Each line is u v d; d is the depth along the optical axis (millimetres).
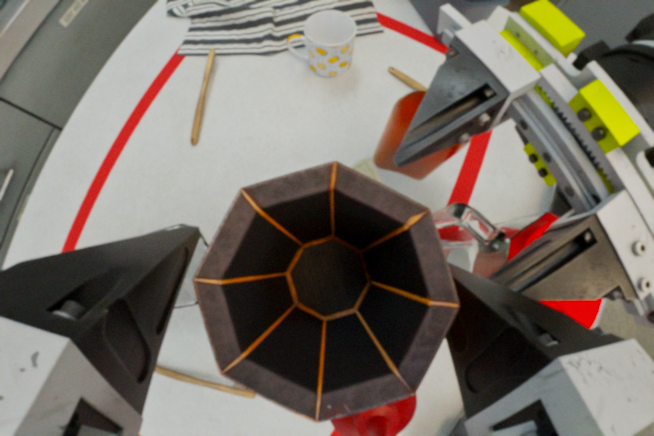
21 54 334
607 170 87
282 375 80
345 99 437
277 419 363
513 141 434
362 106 436
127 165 417
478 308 73
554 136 104
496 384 59
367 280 158
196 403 363
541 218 181
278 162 420
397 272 108
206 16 439
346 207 100
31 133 429
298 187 87
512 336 59
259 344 93
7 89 339
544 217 180
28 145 432
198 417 359
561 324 61
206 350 377
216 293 82
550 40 97
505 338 61
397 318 100
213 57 425
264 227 99
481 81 106
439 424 364
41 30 347
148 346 54
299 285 158
